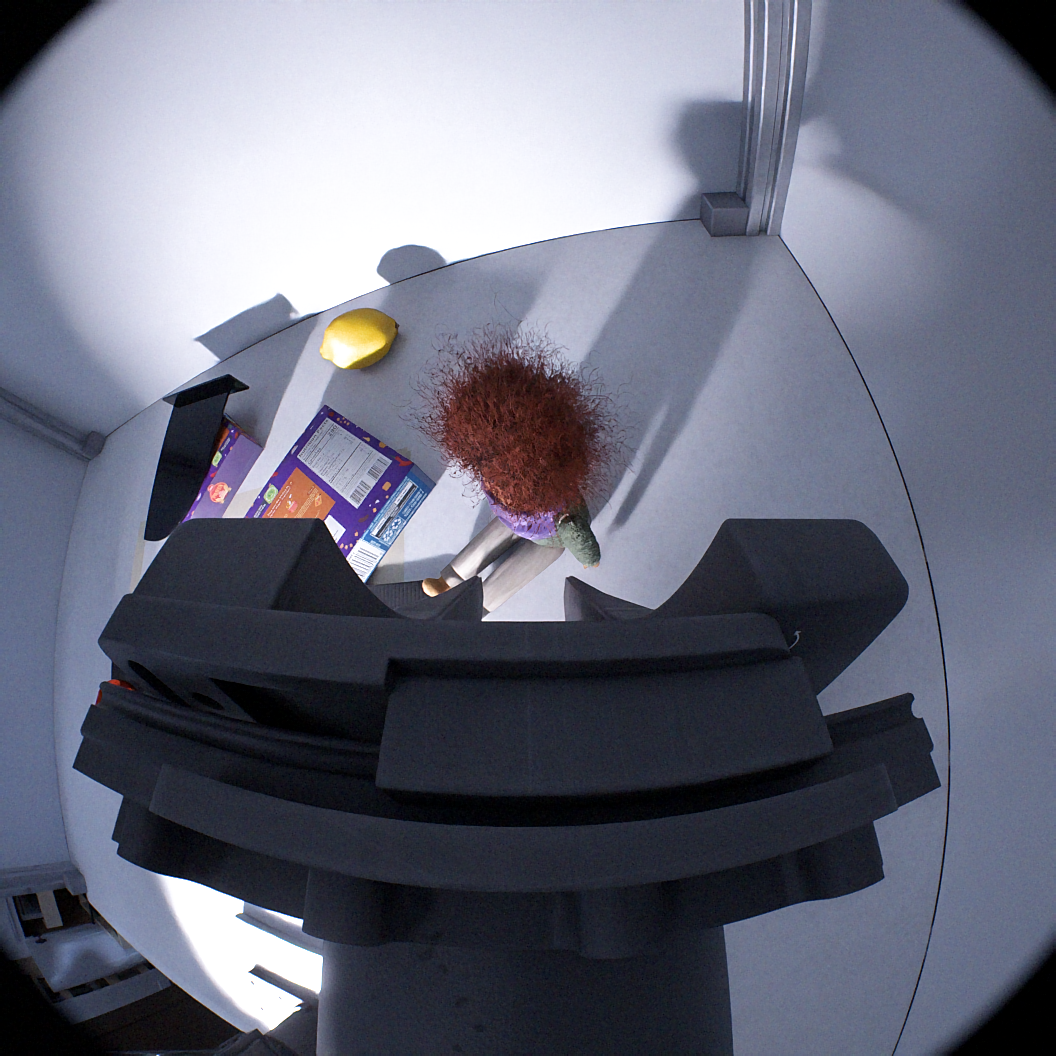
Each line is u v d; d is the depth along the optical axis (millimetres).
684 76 211
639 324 332
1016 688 122
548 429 156
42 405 434
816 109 178
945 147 94
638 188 331
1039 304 83
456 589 116
